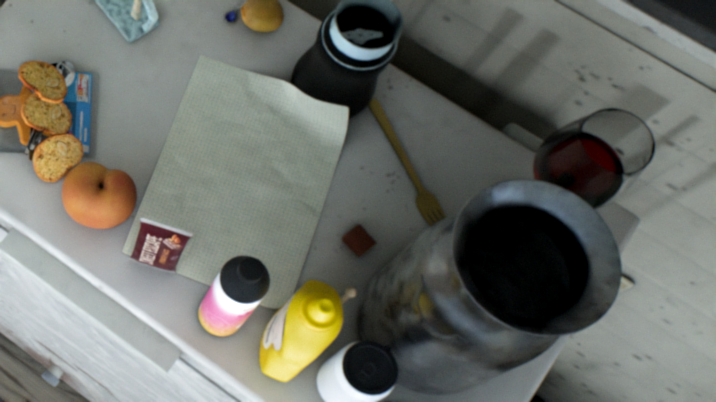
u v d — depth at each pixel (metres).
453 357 1.058
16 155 1.345
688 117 1.209
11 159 1.343
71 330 1.601
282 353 1.126
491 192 0.994
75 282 1.294
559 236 1.015
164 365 1.254
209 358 1.243
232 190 1.315
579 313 0.956
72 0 1.423
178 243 1.152
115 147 1.344
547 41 1.260
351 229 1.278
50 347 1.843
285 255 1.283
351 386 1.119
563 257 1.057
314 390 1.225
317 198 1.308
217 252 1.287
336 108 1.304
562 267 1.072
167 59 1.386
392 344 1.150
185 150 1.337
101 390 1.849
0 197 1.325
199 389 1.357
